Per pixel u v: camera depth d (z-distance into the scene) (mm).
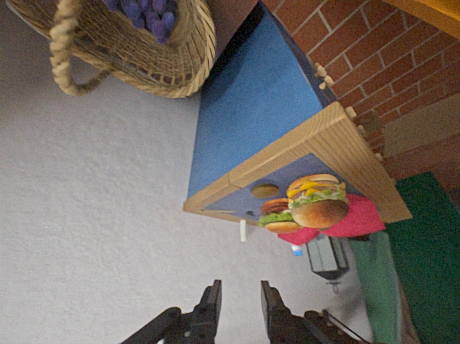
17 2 247
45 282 260
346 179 328
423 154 1684
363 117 1261
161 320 87
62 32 167
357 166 286
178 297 386
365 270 926
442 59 856
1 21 366
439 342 1373
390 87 1036
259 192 351
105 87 501
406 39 789
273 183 336
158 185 480
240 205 444
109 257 337
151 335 76
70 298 272
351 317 838
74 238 313
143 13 383
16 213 271
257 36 504
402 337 845
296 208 299
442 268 1587
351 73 967
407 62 890
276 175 308
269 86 355
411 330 845
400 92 1064
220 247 522
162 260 400
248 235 621
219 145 453
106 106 477
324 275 708
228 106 495
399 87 1031
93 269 311
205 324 79
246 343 435
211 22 305
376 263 873
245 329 452
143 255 379
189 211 486
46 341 229
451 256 1576
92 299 290
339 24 758
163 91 433
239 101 447
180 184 529
